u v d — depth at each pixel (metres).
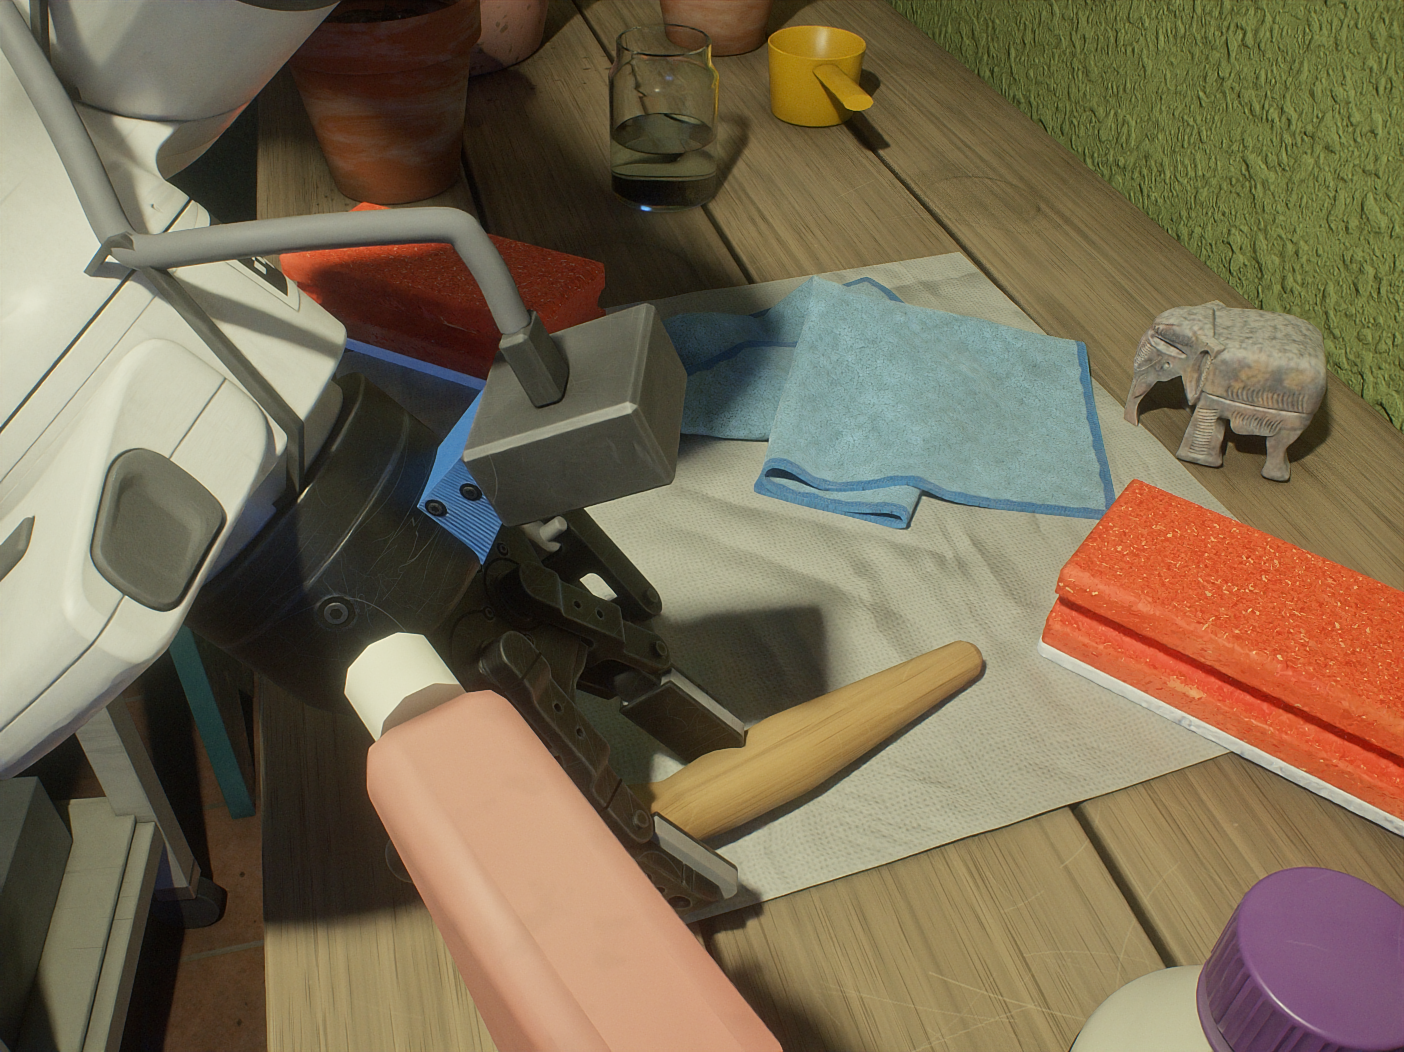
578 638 0.348
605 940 0.143
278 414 0.253
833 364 0.569
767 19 0.949
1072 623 0.449
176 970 1.269
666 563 0.498
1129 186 0.789
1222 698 0.422
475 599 0.322
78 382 0.236
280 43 0.277
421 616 0.283
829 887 0.387
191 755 1.488
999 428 0.567
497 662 0.308
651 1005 0.137
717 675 0.452
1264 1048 0.187
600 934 0.144
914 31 1.002
